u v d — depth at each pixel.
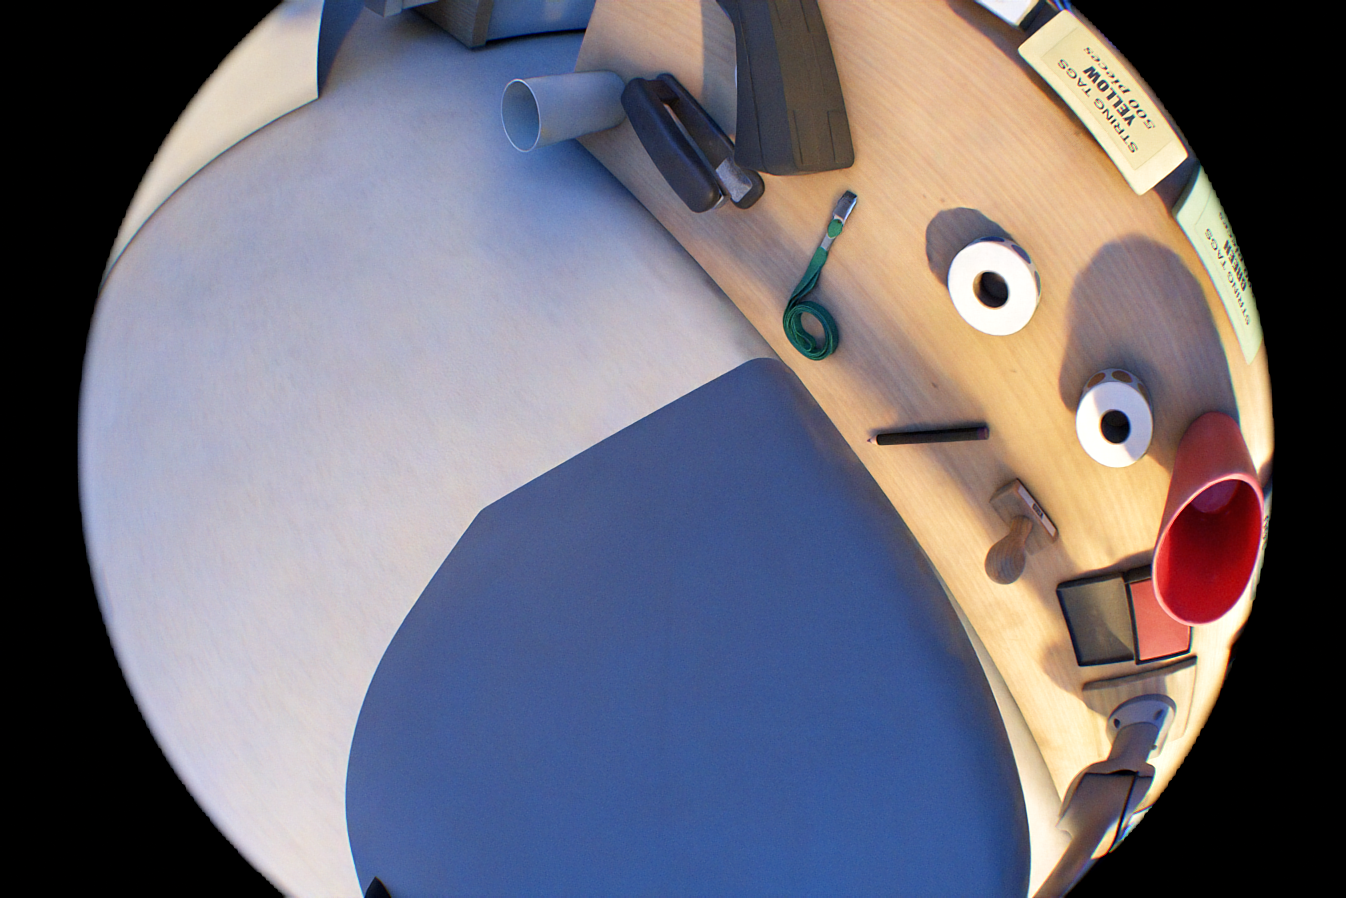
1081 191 0.171
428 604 0.063
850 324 0.362
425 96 0.448
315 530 0.273
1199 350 0.143
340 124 0.393
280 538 0.260
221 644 0.210
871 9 0.189
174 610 0.195
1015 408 0.284
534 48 0.554
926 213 0.263
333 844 0.183
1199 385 0.152
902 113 0.230
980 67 0.169
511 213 0.419
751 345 0.452
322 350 0.315
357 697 0.245
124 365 0.213
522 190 0.434
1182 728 0.165
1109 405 0.206
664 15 0.291
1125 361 0.199
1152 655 0.221
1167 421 0.185
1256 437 0.102
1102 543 0.261
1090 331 0.213
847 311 0.357
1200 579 0.140
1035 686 0.370
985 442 0.318
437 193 0.400
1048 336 0.240
